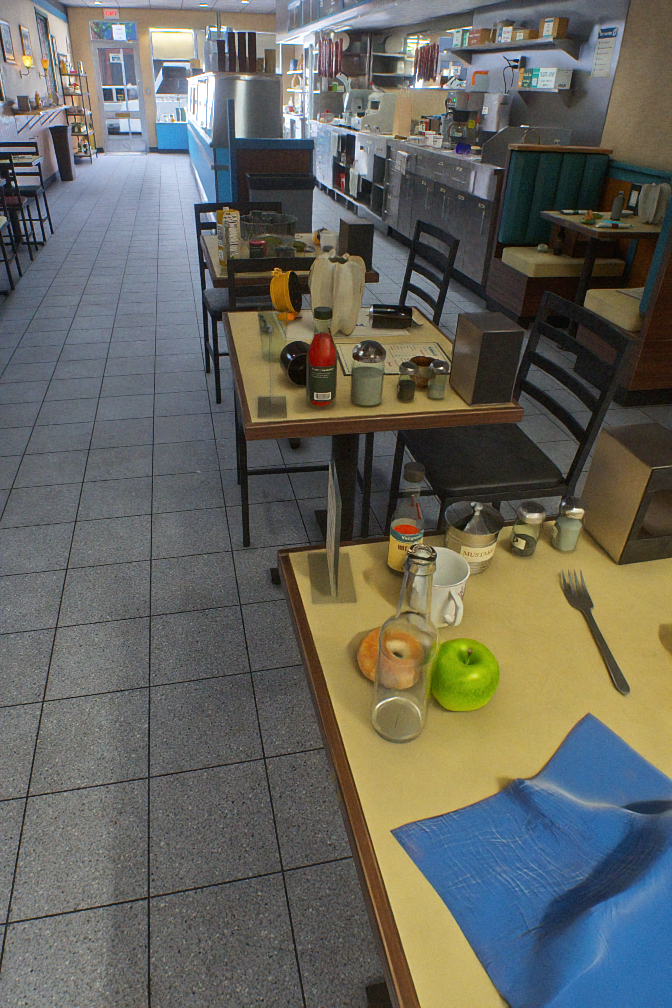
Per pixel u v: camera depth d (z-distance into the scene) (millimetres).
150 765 1448
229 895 1216
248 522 2087
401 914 522
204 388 3217
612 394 1560
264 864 1269
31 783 1397
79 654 1720
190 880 1237
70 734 1508
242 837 1314
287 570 893
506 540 966
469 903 529
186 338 3826
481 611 834
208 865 1263
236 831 1325
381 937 508
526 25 4842
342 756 648
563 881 543
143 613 1862
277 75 5480
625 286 4077
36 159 5423
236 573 2026
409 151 5641
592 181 4081
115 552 2095
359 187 7067
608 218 3575
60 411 2957
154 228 6642
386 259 5715
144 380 3282
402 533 868
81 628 1802
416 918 519
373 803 605
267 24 13044
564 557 935
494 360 1309
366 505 2130
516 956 494
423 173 5381
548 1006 448
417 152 5384
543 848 570
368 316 1869
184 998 1068
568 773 635
